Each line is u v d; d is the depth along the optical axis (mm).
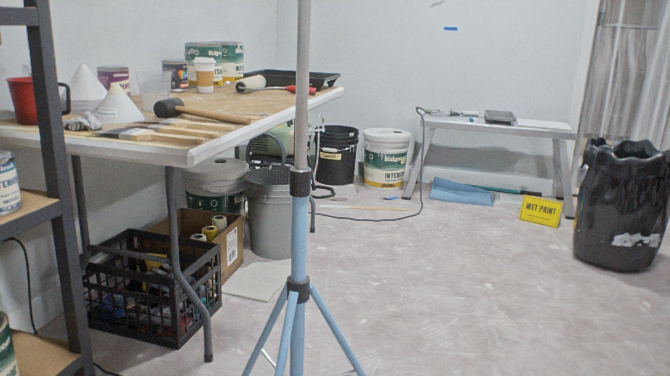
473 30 3249
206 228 2063
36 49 1126
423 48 3360
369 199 3193
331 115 3653
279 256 2325
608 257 2283
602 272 2326
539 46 3175
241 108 1810
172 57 2365
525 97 3282
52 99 1169
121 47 2008
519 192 3401
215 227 2061
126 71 1806
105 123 1467
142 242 1953
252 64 3248
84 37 1806
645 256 2271
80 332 1351
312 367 1603
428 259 2394
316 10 3469
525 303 2034
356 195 3259
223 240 2038
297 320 1155
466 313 1946
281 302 1197
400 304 1993
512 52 3226
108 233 2063
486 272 2286
